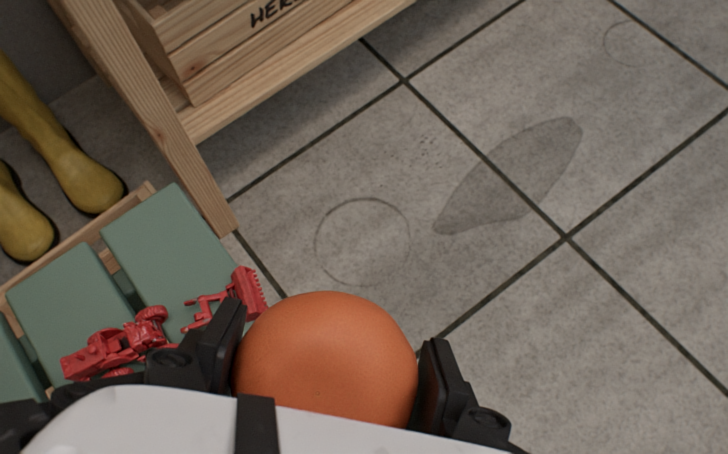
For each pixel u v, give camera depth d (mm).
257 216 1217
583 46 1312
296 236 1193
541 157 1214
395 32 1372
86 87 1387
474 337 1084
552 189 1184
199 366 153
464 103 1281
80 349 369
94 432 105
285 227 1202
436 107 1283
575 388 1034
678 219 1138
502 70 1305
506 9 1370
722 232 1120
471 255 1145
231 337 170
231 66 1037
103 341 344
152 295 379
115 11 723
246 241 1198
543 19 1350
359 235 1182
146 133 1321
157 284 381
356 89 1319
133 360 363
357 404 174
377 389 174
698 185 1161
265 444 106
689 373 1028
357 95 1313
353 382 173
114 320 374
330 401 175
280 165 1260
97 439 103
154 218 400
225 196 1242
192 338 181
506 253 1141
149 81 826
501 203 1182
